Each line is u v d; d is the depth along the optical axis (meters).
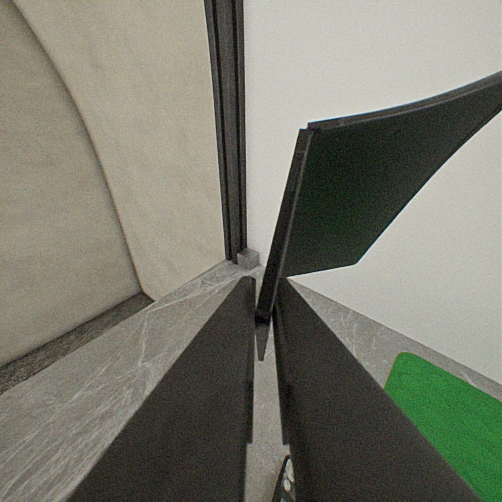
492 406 0.380
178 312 0.498
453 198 0.333
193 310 0.502
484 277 0.352
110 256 1.480
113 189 1.310
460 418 0.362
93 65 0.933
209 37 0.411
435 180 0.336
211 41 0.411
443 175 0.329
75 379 0.395
